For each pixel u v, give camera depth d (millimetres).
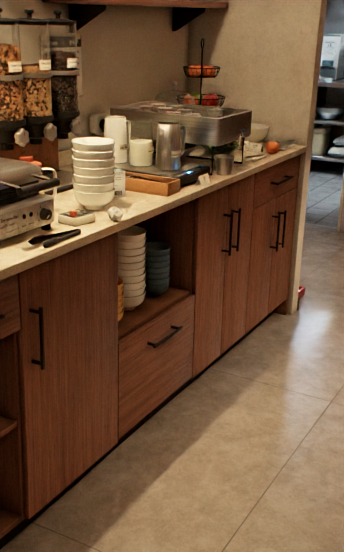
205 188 2681
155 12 3398
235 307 3222
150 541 2203
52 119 2526
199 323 2919
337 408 2962
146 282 2720
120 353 2415
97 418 2364
